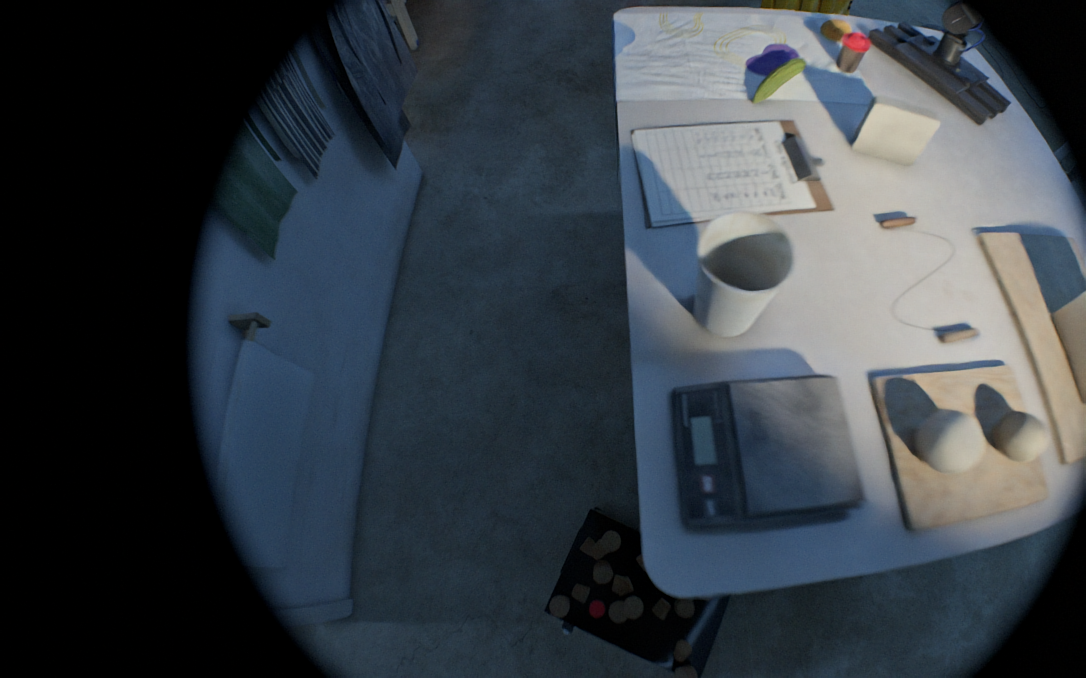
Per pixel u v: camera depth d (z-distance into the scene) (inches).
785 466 17.79
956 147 29.35
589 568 35.77
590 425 54.45
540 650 43.68
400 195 64.87
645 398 20.84
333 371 47.36
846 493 17.33
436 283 62.98
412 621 44.24
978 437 17.17
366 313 54.99
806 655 43.70
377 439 53.00
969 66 32.50
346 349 50.18
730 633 44.78
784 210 25.83
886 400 20.48
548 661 43.22
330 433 45.88
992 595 45.52
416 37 89.76
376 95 47.14
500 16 95.96
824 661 43.37
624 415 55.07
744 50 33.33
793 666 43.23
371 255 56.56
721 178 26.70
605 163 73.67
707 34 34.29
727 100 30.39
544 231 67.24
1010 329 22.84
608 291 62.82
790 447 18.13
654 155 27.45
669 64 32.17
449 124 78.17
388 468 51.51
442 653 42.99
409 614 44.54
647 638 33.51
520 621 44.88
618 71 31.52
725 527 18.44
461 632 44.08
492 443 53.26
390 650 42.65
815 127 29.41
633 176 26.93
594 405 55.56
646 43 33.46
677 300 23.18
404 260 64.70
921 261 24.66
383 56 48.07
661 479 19.26
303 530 39.22
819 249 24.79
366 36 43.74
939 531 18.29
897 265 24.47
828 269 24.21
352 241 52.07
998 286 24.09
